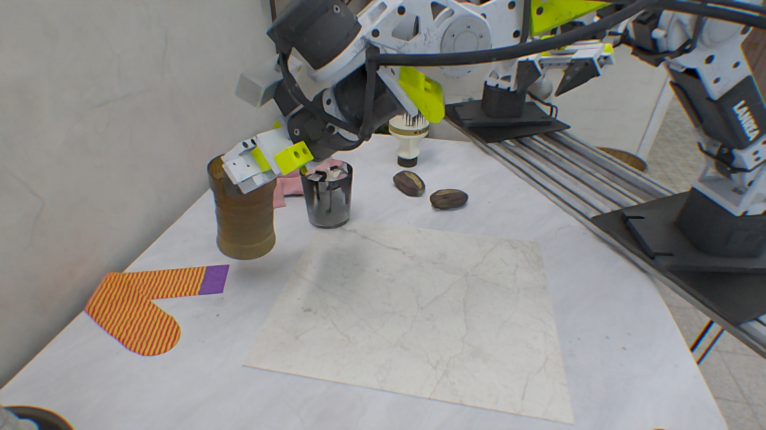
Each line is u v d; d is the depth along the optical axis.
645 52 0.405
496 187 0.781
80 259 0.537
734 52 0.389
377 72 0.348
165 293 0.545
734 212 0.514
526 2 0.324
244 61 0.883
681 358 0.472
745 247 0.542
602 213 0.665
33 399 0.425
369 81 0.336
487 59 0.285
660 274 0.571
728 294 0.506
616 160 0.811
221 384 0.440
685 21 0.358
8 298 0.452
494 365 0.460
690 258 0.546
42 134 0.469
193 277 0.571
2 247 0.440
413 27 0.395
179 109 0.694
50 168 0.483
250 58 0.906
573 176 0.793
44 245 0.486
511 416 0.414
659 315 0.525
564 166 0.805
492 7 0.335
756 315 0.479
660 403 0.427
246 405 0.421
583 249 0.632
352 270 0.585
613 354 0.476
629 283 0.572
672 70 0.444
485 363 0.462
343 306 0.529
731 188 0.548
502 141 0.879
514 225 0.682
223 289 0.553
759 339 0.471
